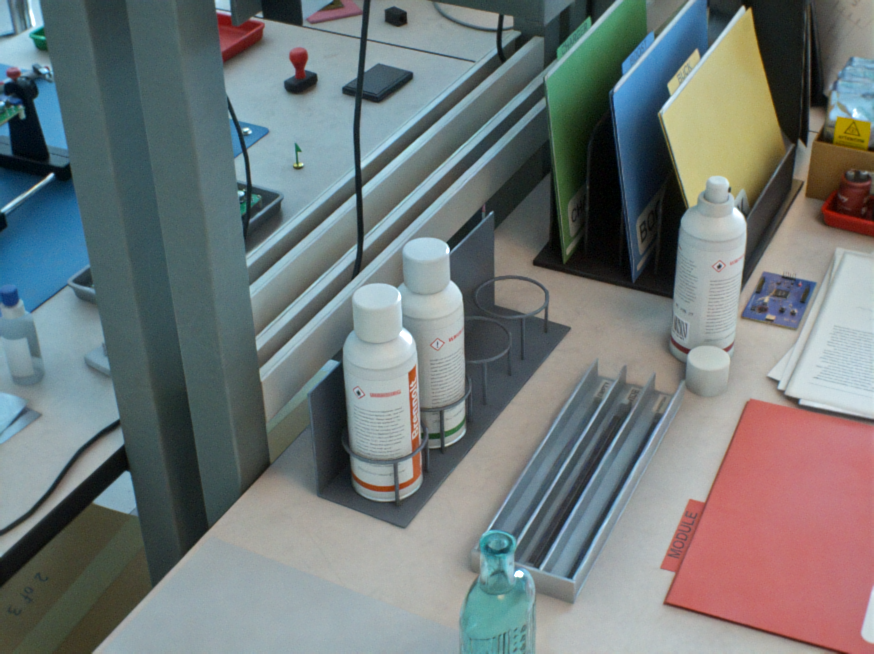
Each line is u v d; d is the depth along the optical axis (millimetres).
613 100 1489
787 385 1448
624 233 1612
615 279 1607
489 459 1375
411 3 2269
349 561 1269
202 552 1282
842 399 1422
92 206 1238
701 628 1195
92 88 1162
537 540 1280
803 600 1212
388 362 1239
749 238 1606
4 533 1308
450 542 1285
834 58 1933
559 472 1320
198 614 1221
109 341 1326
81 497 1365
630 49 1722
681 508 1313
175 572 1263
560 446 1384
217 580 1253
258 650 1187
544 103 1775
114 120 1187
